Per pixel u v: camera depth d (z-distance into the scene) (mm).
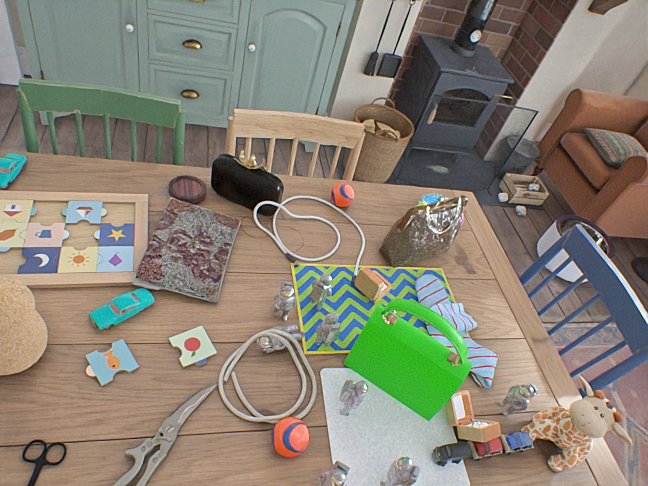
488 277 1256
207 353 907
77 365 838
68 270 947
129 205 1110
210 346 918
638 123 2835
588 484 925
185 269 1000
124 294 918
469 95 2913
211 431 819
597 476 942
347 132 1368
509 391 965
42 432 753
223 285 1030
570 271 2421
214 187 1189
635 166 2343
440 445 901
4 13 2218
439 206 1131
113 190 1136
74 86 1158
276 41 2215
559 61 2660
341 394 859
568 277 2448
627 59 3133
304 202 1276
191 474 766
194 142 2533
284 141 2739
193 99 2369
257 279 1064
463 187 2864
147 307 949
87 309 914
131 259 1002
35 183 1092
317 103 2495
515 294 1237
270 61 2284
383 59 2425
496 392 1017
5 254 944
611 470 958
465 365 851
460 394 936
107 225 1047
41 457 725
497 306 1192
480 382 1014
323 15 2156
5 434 738
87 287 946
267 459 811
